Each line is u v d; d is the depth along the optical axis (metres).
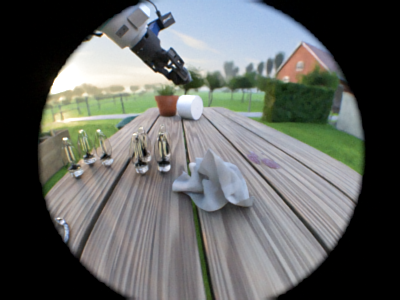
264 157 0.377
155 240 0.164
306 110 4.344
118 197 0.229
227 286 0.119
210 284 0.134
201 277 0.128
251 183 0.272
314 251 0.143
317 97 4.271
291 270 0.127
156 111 1.101
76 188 0.241
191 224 0.187
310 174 0.299
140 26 0.271
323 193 0.239
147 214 0.200
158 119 0.819
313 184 0.265
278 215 0.199
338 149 2.425
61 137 1.701
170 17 0.331
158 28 0.338
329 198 0.225
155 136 0.529
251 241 0.164
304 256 0.139
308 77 11.188
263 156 0.382
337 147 2.521
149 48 0.325
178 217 0.197
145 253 0.148
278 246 0.155
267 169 0.320
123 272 0.126
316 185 0.262
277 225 0.183
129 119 1.935
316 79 10.431
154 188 0.255
